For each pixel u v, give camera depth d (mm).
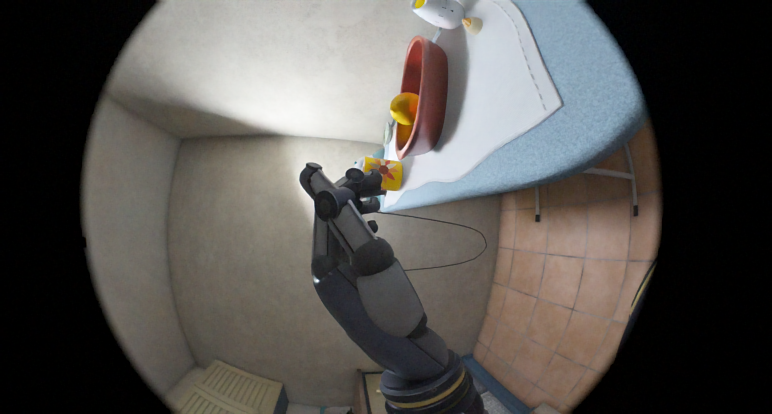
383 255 80
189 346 582
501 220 1002
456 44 184
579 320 263
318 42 319
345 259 151
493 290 939
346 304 78
